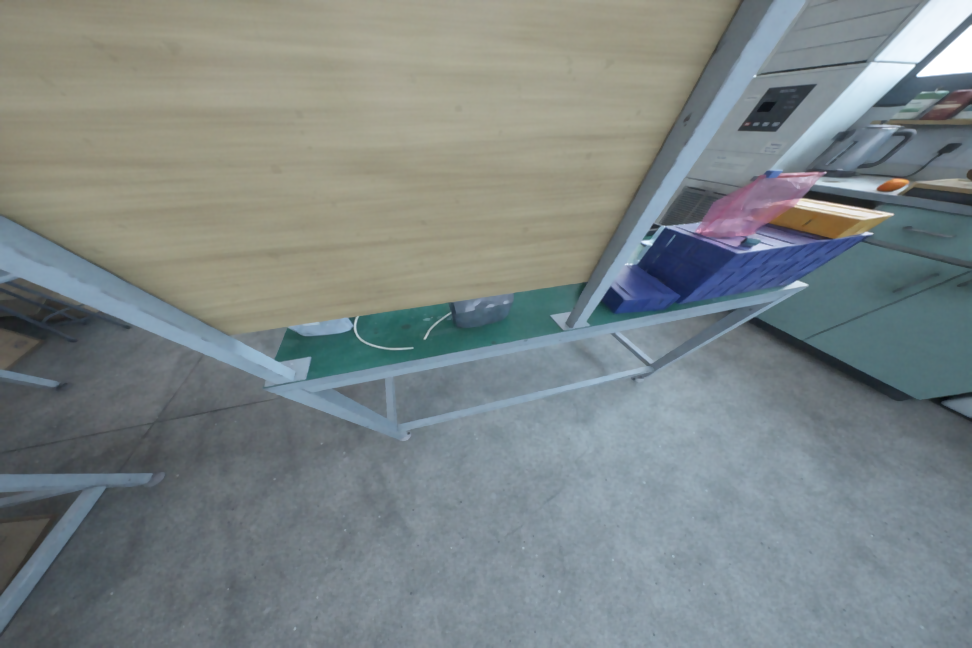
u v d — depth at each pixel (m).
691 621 0.600
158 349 1.341
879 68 0.993
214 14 0.109
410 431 0.971
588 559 0.686
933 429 0.962
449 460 0.890
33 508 0.789
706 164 1.562
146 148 0.139
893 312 0.965
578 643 0.577
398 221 0.213
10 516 0.774
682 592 0.637
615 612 0.612
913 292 0.913
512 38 0.137
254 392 1.122
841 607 0.615
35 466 0.887
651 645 0.573
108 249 0.177
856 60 0.996
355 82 0.137
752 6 0.144
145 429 0.990
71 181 0.143
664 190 0.230
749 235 0.448
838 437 0.941
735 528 0.735
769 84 1.224
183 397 1.105
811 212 0.438
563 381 1.153
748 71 0.162
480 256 0.271
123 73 0.116
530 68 0.150
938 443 0.920
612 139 0.198
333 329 0.437
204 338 0.249
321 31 0.120
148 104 0.126
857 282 1.024
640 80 0.169
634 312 0.490
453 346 0.421
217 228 0.183
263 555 0.699
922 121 1.001
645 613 0.611
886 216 0.411
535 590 0.642
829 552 0.693
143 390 1.136
